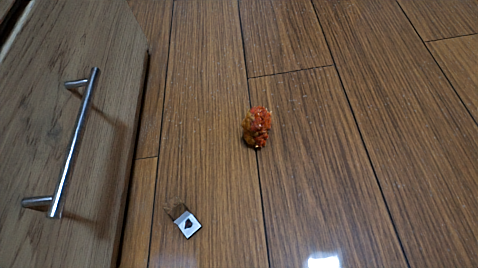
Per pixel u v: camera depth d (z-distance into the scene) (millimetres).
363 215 404
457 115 464
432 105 482
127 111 480
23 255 246
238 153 492
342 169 446
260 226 419
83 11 389
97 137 382
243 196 448
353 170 443
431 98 489
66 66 337
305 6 680
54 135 302
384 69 540
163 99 589
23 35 279
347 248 385
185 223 421
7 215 236
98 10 429
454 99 481
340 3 665
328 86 539
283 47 616
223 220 433
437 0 618
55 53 321
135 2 813
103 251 361
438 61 530
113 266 409
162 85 612
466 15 581
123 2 523
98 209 362
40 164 278
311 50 598
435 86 501
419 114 476
